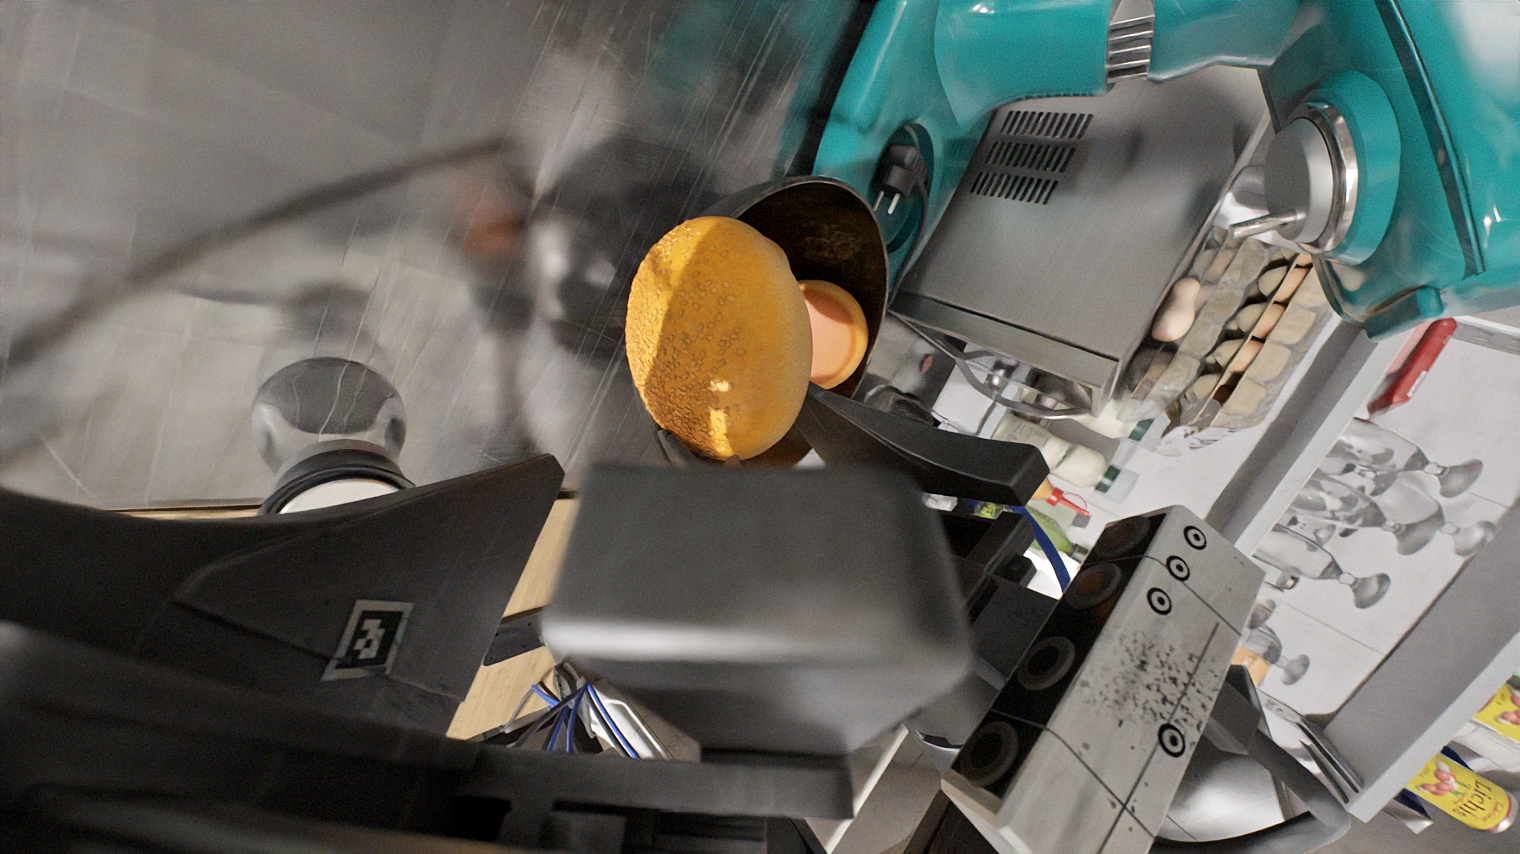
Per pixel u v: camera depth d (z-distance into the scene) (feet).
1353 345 2.521
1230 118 1.263
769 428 0.513
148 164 0.521
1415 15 0.621
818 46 1.139
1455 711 1.777
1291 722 2.571
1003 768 0.267
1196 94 1.319
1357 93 0.710
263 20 0.532
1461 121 0.587
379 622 0.261
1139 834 0.241
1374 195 0.712
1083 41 1.068
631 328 0.570
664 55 0.897
